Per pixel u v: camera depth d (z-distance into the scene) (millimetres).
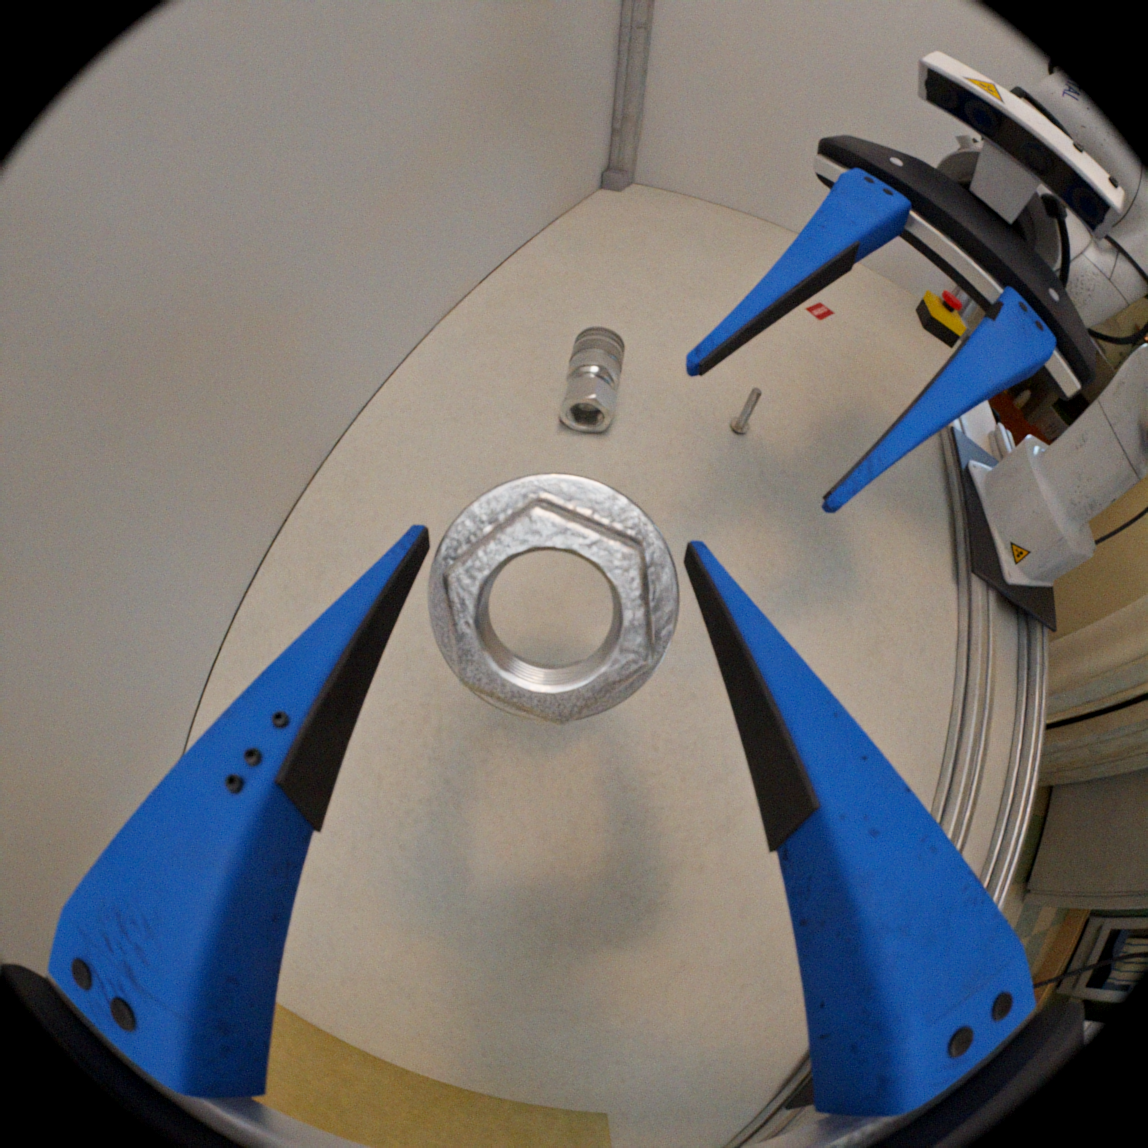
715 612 92
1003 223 60
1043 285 55
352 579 269
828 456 322
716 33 215
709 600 96
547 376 340
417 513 289
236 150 87
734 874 205
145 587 166
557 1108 119
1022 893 589
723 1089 122
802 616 268
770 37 186
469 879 203
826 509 93
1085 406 1144
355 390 306
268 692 55
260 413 220
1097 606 320
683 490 301
